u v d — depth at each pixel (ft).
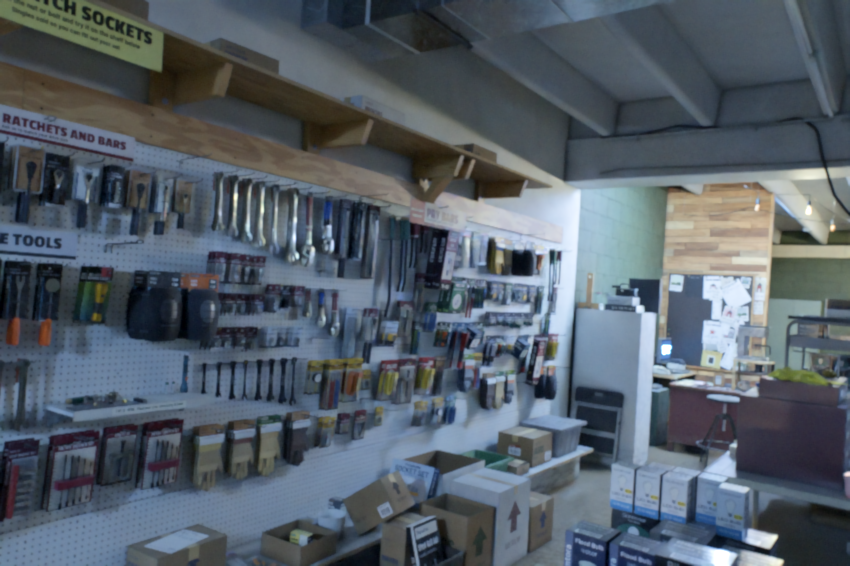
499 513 11.871
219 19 9.729
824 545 9.874
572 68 16.351
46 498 7.858
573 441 17.947
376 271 12.659
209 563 9.006
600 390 20.386
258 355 10.420
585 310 20.887
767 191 26.457
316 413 11.516
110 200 8.133
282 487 10.954
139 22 7.335
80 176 7.859
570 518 15.255
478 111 15.721
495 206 16.605
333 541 10.116
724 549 5.085
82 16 6.846
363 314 12.223
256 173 10.196
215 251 9.433
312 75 11.284
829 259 44.267
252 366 10.312
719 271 27.340
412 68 13.547
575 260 20.907
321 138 11.325
